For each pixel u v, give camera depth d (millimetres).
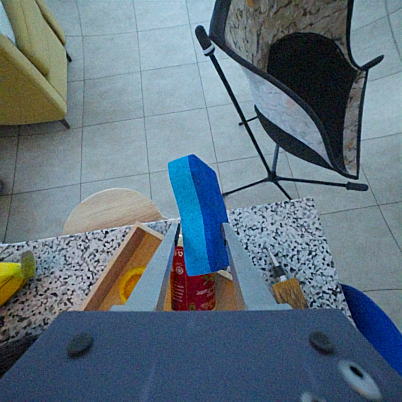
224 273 378
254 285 117
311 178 1480
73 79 1839
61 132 1676
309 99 1155
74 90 1802
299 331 71
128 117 1693
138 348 66
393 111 1615
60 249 459
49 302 427
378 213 1388
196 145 1594
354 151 995
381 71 1725
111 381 58
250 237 452
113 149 1609
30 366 64
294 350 65
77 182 1537
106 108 1730
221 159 1551
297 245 443
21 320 420
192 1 2073
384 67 1733
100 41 1964
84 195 1504
